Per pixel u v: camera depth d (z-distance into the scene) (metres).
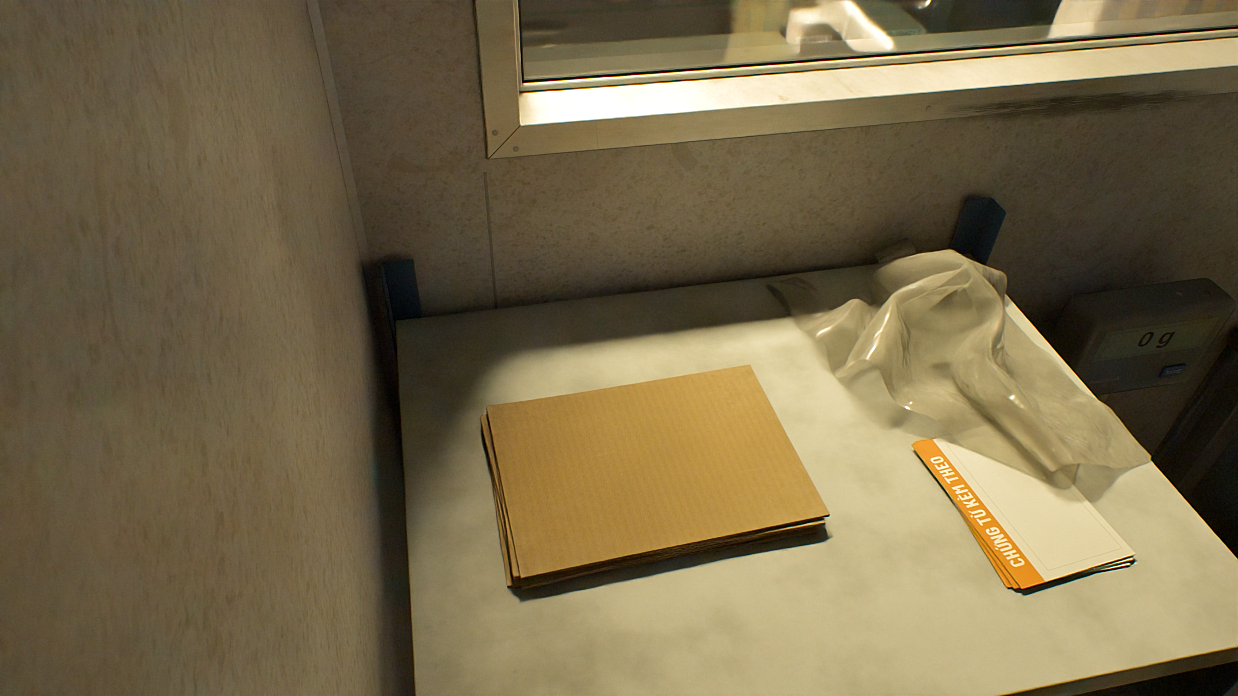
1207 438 1.469
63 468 0.195
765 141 0.961
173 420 0.272
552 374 0.938
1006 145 1.038
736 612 0.734
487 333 0.983
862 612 0.737
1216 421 1.447
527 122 0.884
